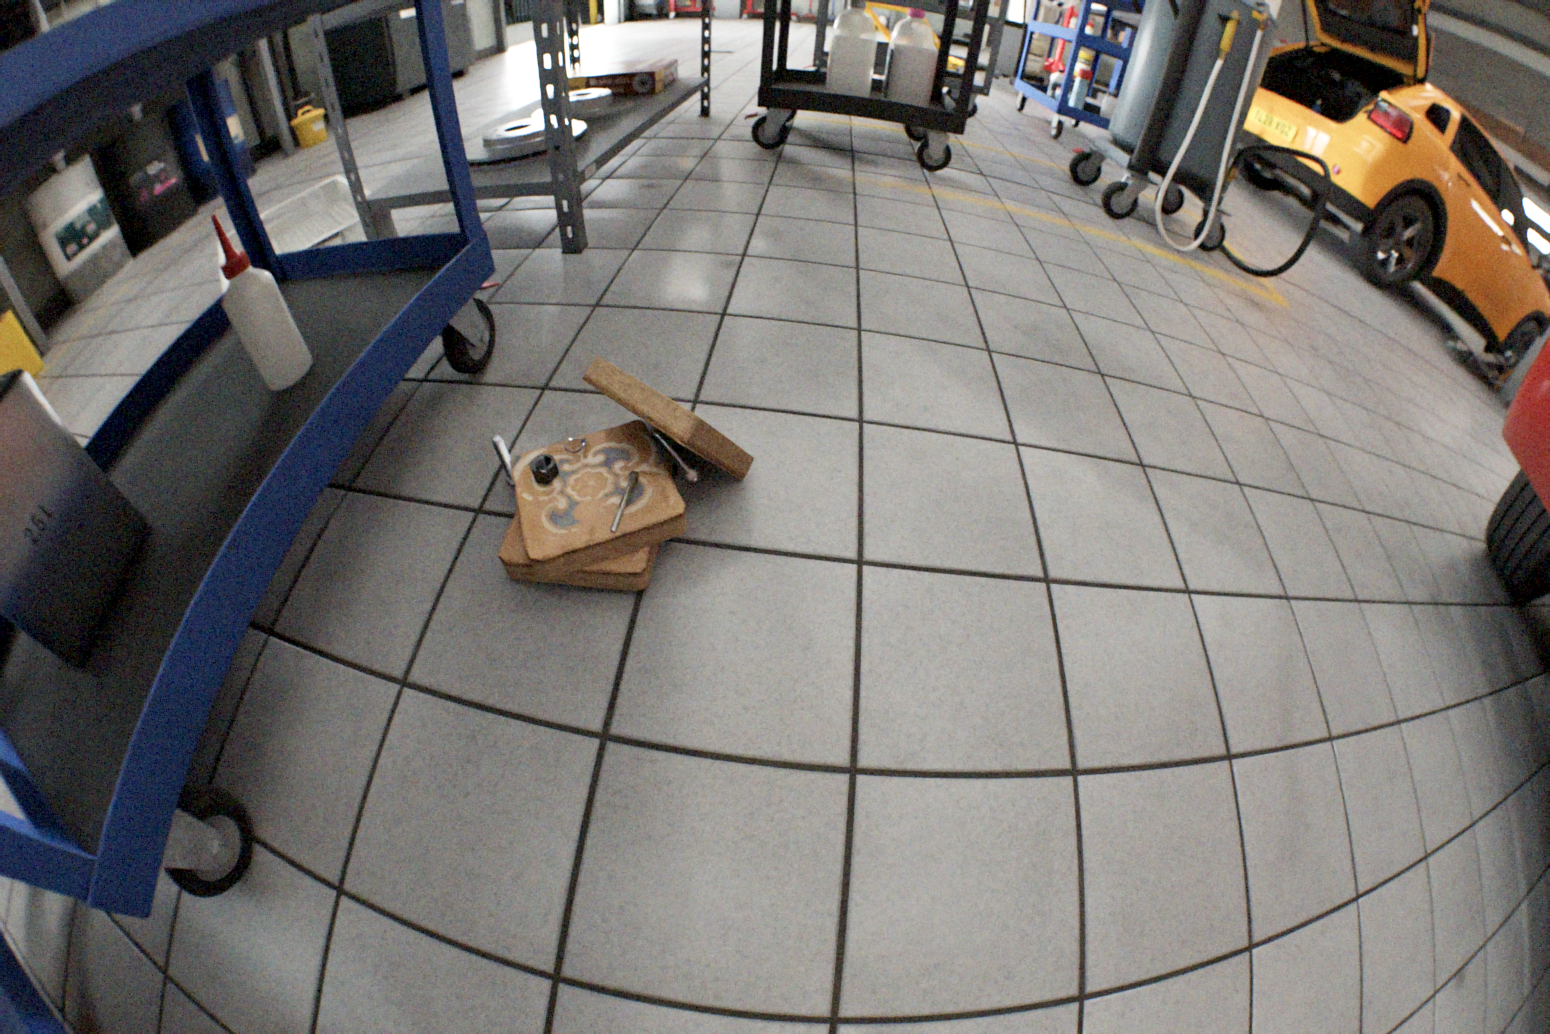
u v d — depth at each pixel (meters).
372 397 0.407
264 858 0.265
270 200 1.311
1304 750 0.376
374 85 2.259
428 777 0.348
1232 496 0.608
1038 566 0.519
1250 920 0.278
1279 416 0.758
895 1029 0.260
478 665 0.415
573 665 0.426
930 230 1.025
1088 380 0.735
